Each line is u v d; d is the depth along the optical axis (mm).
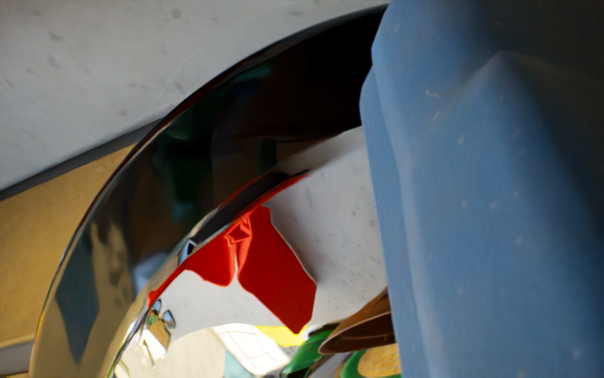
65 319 96
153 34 282
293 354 67
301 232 74
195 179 91
